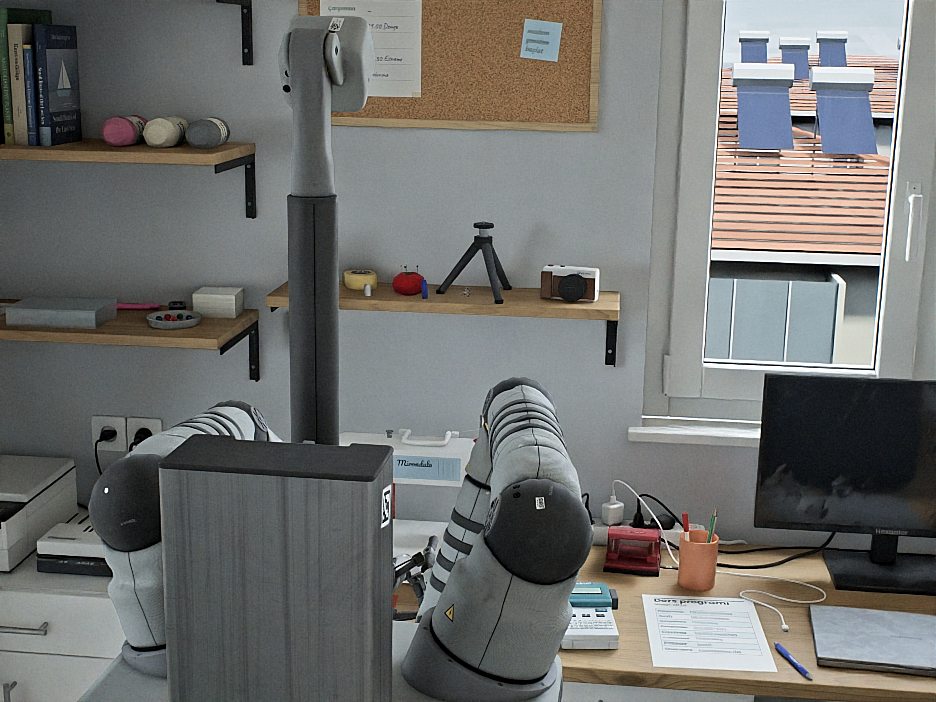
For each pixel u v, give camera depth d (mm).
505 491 1462
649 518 2825
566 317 2541
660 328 2807
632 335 2737
